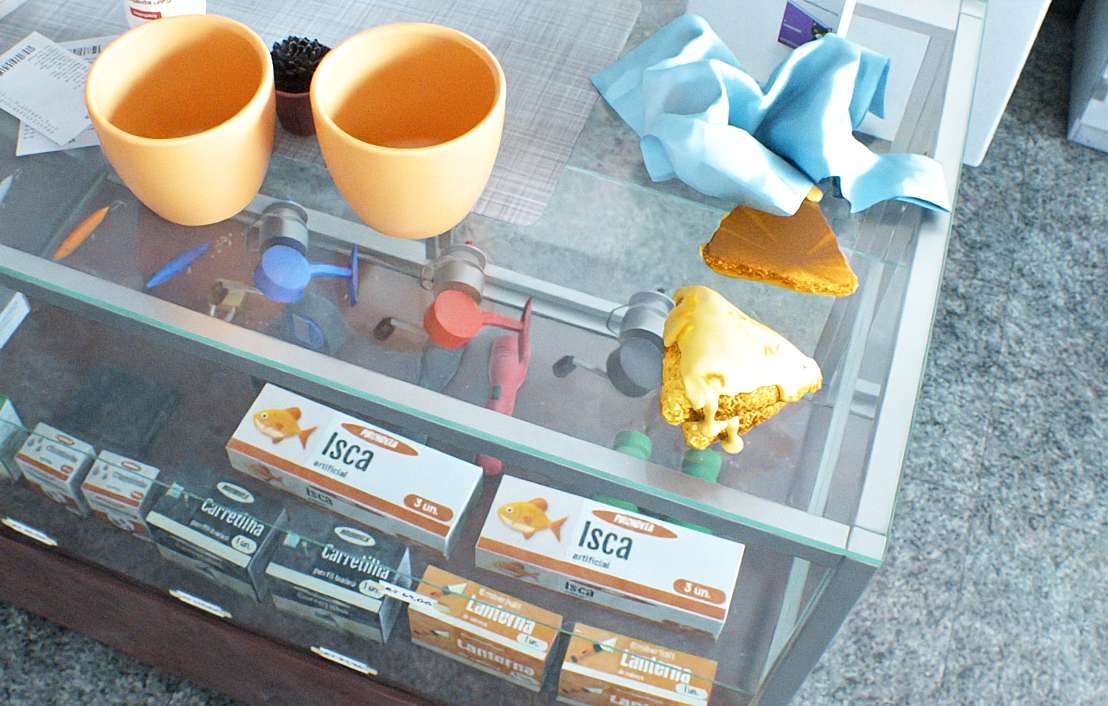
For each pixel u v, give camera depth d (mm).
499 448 734
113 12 933
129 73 787
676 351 691
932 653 1602
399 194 744
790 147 807
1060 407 1848
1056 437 1814
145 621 1314
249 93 813
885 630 1620
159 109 822
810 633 782
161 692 1526
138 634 1370
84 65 894
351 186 755
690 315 695
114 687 1526
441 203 761
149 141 717
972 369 1884
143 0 818
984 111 1967
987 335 1925
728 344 681
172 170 736
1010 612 1640
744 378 676
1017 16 1805
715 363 675
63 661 1542
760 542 714
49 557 1268
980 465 1781
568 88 897
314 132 857
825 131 783
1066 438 1814
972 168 2147
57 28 920
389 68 803
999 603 1648
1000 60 1879
